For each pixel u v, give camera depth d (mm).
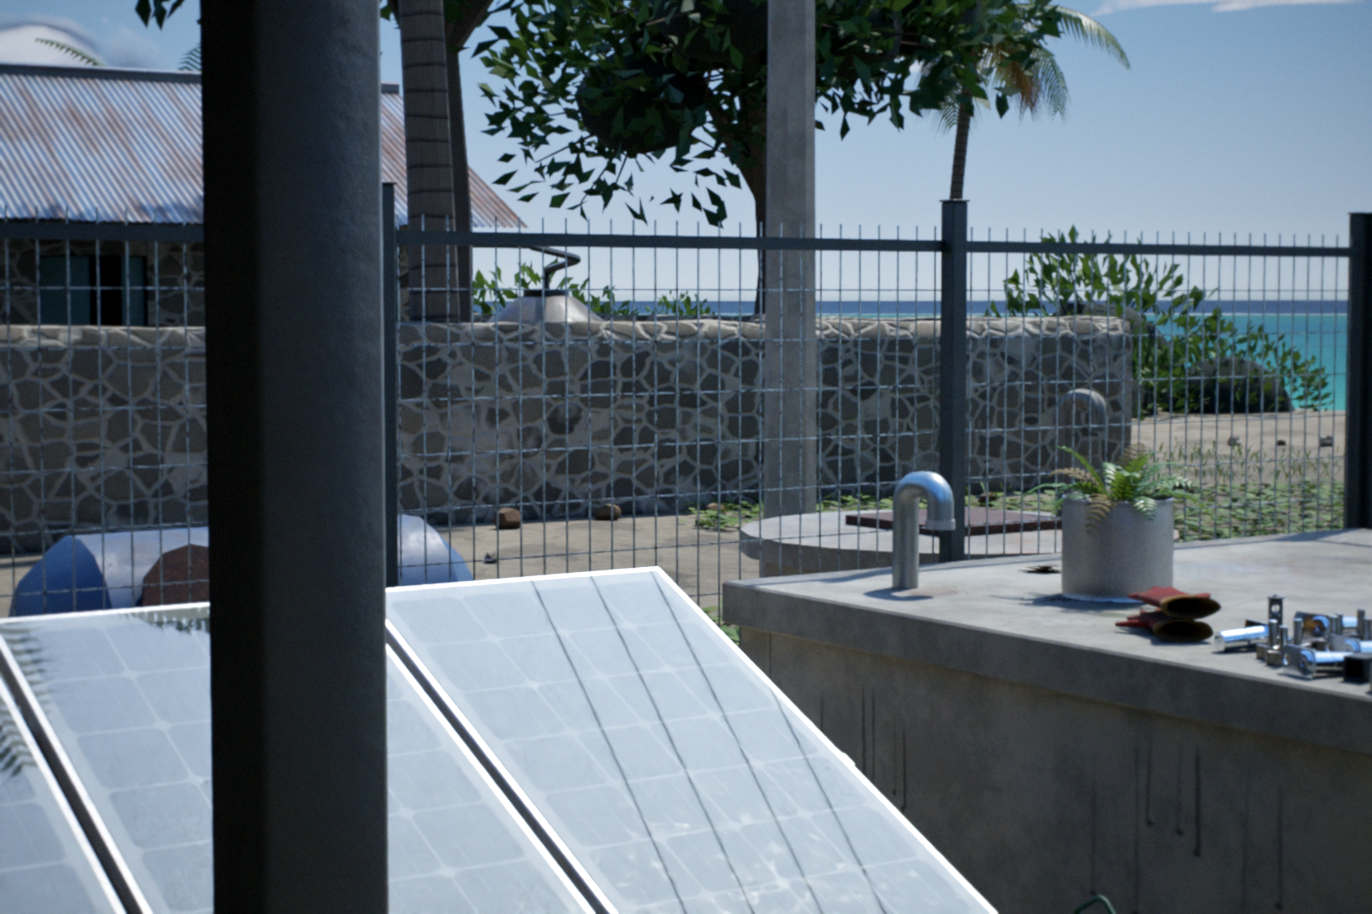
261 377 1106
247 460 1118
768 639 5202
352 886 1148
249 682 1126
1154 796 4205
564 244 5062
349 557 1136
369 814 1151
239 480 1127
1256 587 5177
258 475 1110
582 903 3511
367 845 1151
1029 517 7044
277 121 1101
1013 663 4468
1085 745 4352
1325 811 3873
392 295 4795
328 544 1129
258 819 1123
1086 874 4364
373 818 1152
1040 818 4465
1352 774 3822
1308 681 3906
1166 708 4130
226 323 1133
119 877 3317
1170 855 4178
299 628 1123
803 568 6638
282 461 1113
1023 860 4511
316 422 1122
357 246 1129
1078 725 4365
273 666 1117
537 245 5024
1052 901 4446
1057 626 4559
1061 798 4413
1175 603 4514
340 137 1120
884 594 5053
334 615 1133
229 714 1149
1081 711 4357
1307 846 3909
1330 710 3817
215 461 1152
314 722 1131
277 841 1123
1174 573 5440
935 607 4840
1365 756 3798
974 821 4629
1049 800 4441
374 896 1155
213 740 1168
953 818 4684
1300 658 3945
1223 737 4058
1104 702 4304
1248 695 3966
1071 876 4398
